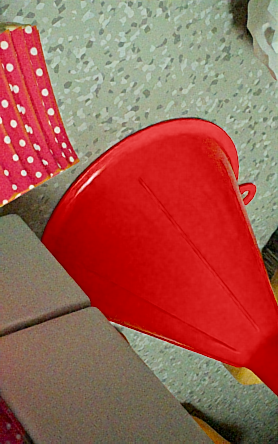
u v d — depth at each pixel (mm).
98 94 324
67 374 261
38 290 285
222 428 572
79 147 335
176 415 257
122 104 334
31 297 282
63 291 287
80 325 277
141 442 247
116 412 253
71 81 312
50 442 241
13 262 292
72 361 265
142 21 314
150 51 326
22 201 334
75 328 275
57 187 341
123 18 308
